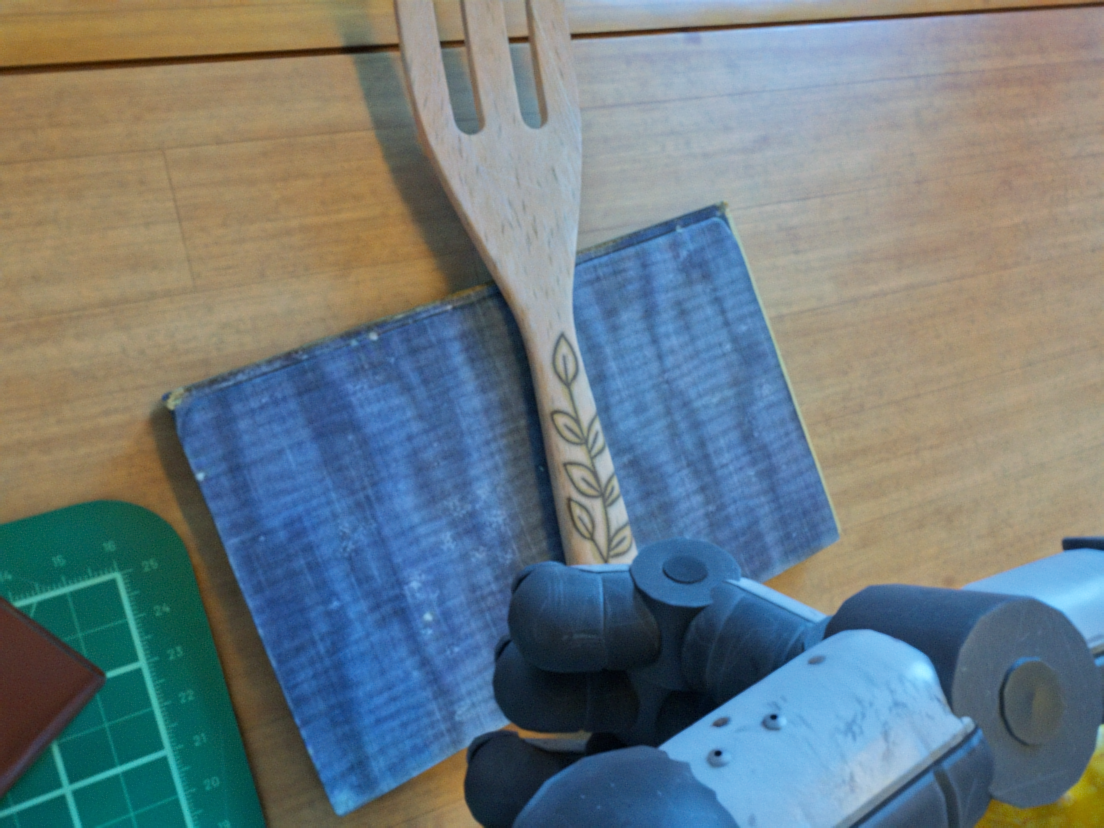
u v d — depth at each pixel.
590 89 0.307
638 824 0.087
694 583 0.160
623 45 0.313
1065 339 0.386
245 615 0.256
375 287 0.275
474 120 0.291
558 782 0.096
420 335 0.266
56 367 0.242
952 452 0.359
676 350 0.298
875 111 0.354
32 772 0.232
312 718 0.248
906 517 0.348
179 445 0.252
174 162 0.256
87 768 0.237
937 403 0.357
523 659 0.177
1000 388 0.370
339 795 0.250
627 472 0.289
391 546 0.259
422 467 0.264
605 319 0.289
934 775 0.096
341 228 0.273
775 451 0.310
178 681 0.246
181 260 0.255
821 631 0.147
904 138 0.358
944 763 0.097
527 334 0.271
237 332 0.260
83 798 0.236
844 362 0.341
